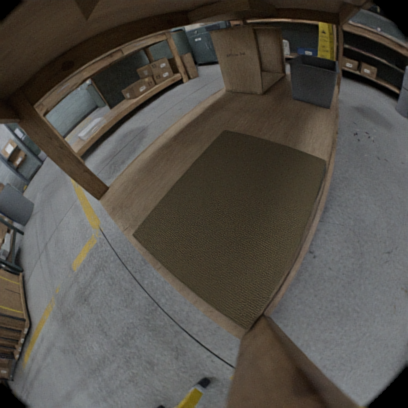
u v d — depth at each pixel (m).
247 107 0.769
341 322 0.280
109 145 1.441
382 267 0.292
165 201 0.521
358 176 0.515
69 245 0.856
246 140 0.565
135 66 1.921
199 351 0.390
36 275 0.825
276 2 0.355
